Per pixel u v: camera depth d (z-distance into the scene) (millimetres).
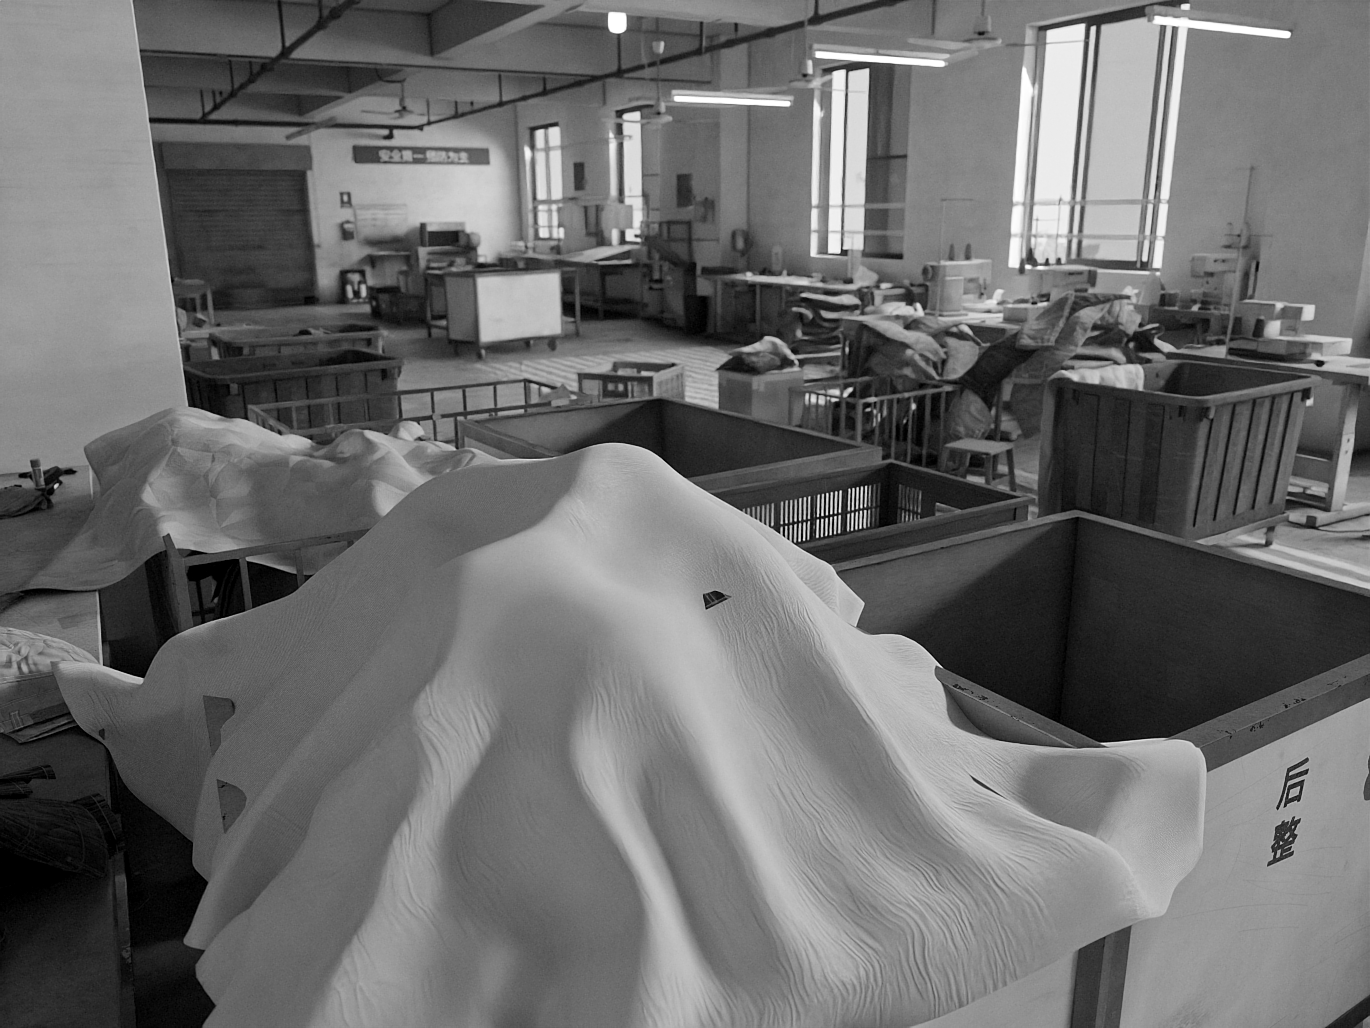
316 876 947
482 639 1028
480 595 1039
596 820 938
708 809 990
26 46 3014
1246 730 1376
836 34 11192
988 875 1036
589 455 1367
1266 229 6769
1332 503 5138
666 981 858
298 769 1049
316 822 974
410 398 8980
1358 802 1615
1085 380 4703
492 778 984
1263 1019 1610
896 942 959
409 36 10947
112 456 2752
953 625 2214
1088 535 2330
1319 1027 1731
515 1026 857
